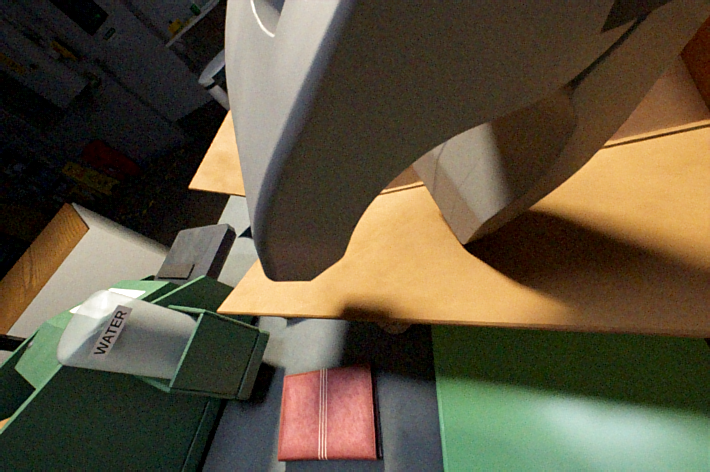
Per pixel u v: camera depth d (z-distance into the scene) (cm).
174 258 41.4
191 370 26.3
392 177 6.1
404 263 14.1
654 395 18.0
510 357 22.7
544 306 9.6
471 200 10.9
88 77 307.6
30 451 22.8
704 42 23.7
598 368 19.8
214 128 338.6
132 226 337.2
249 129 6.4
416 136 5.4
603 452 17.9
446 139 5.7
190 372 26.2
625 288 9.0
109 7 236.3
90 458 25.6
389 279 13.7
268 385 34.6
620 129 27.1
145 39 255.2
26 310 113.4
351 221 7.1
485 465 20.5
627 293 8.8
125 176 443.9
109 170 437.3
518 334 23.1
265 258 8.2
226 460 32.7
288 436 28.8
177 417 31.6
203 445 33.8
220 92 180.9
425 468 23.0
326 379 29.6
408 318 11.6
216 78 170.1
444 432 22.6
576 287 9.6
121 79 301.6
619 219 10.9
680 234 9.5
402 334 29.1
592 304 9.0
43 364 27.6
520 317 9.7
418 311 11.6
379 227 17.5
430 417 24.5
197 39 245.8
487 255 12.3
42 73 291.7
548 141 7.6
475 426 21.8
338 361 31.3
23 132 432.7
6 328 110.5
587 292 9.4
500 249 12.2
